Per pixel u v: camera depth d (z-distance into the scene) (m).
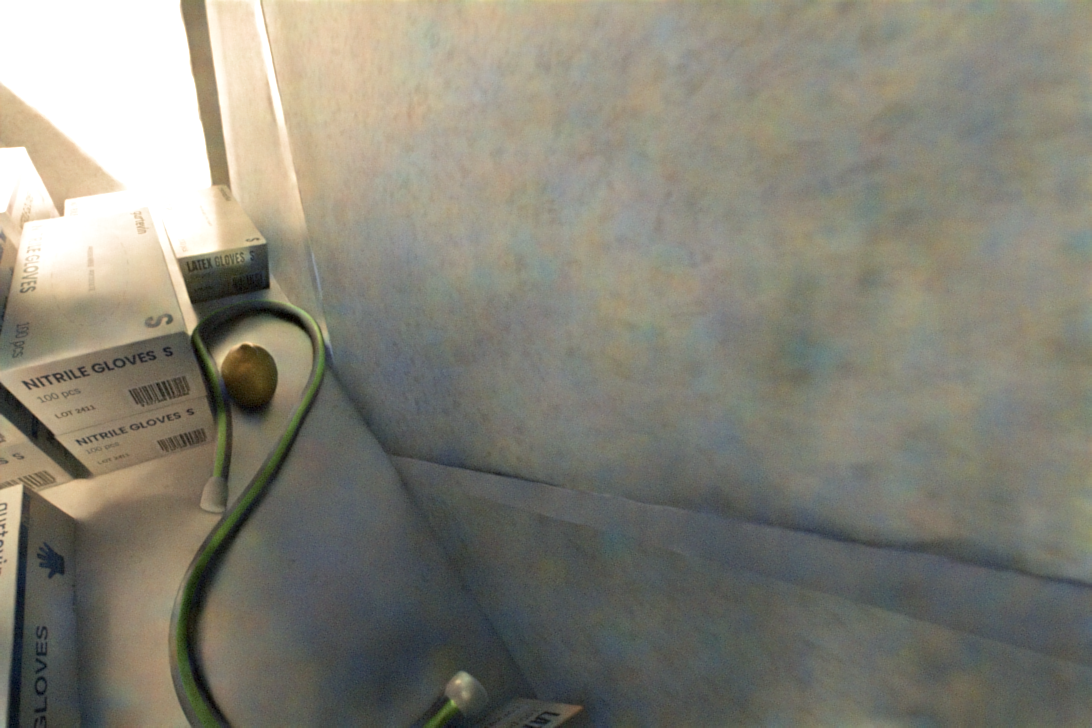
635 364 0.135
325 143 0.301
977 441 0.075
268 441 0.336
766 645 0.121
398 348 0.296
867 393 0.087
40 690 0.184
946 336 0.075
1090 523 0.066
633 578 0.161
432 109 0.186
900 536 0.088
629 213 0.122
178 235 0.445
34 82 0.810
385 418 0.360
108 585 0.255
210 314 0.419
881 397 0.085
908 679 0.093
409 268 0.248
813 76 0.080
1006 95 0.062
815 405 0.095
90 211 0.484
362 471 0.319
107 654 0.229
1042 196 0.062
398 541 0.281
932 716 0.091
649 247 0.120
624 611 0.171
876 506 0.091
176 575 0.261
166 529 0.282
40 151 0.907
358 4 0.212
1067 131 0.059
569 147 0.132
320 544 0.278
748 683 0.130
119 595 0.251
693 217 0.107
